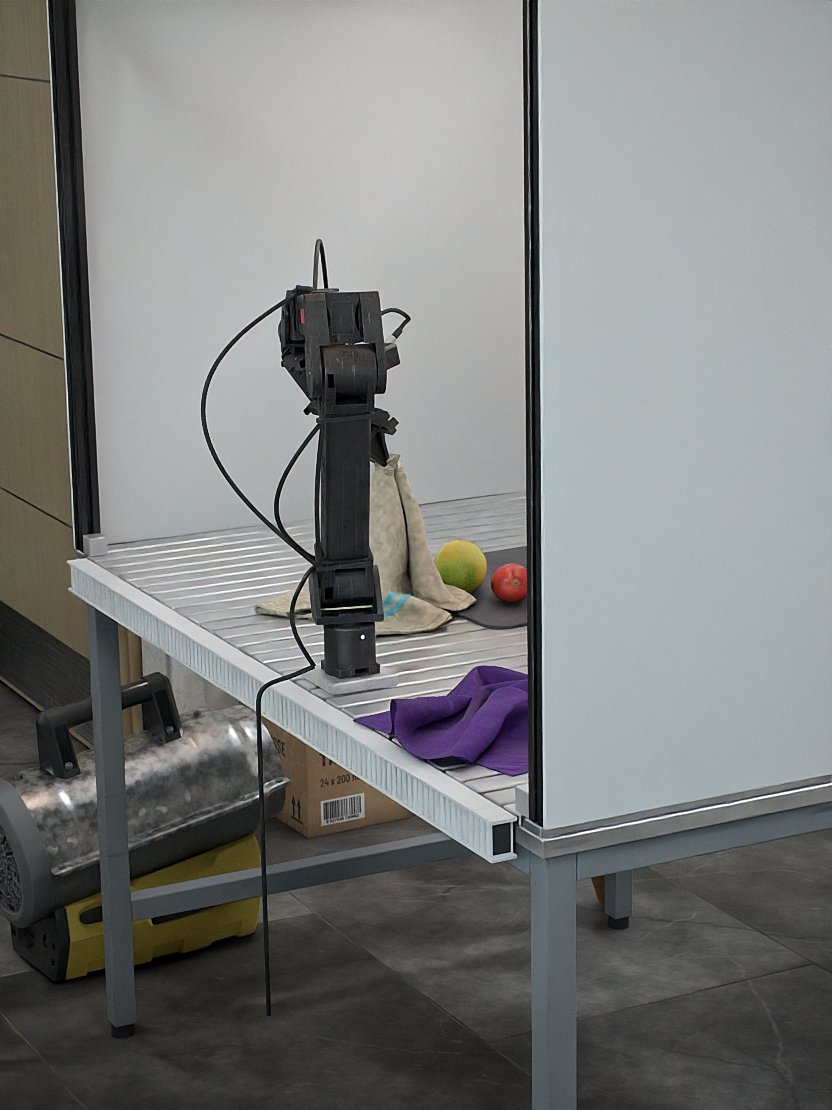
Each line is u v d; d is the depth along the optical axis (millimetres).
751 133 2483
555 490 2464
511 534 3768
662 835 2627
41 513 5314
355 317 2976
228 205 3727
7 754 5223
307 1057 3802
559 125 2385
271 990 4043
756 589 2597
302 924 4308
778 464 2578
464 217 3906
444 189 3881
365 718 2905
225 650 3203
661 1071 3735
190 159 3686
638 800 2584
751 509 2574
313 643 3216
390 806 4787
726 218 2490
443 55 3835
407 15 3795
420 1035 3870
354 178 3809
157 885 4112
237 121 3707
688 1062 3763
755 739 2636
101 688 3743
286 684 3055
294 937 4253
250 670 3115
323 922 4315
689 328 2496
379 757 2800
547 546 2473
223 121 3697
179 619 3350
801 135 2510
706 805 2638
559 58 2371
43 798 4009
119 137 3631
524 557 3614
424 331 3915
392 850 4027
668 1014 3929
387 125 3816
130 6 3599
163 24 3626
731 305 2513
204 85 3673
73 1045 3857
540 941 2601
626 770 2570
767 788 2668
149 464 3754
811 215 2534
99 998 4025
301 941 4236
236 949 4208
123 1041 3868
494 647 3187
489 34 3862
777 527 2593
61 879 3999
